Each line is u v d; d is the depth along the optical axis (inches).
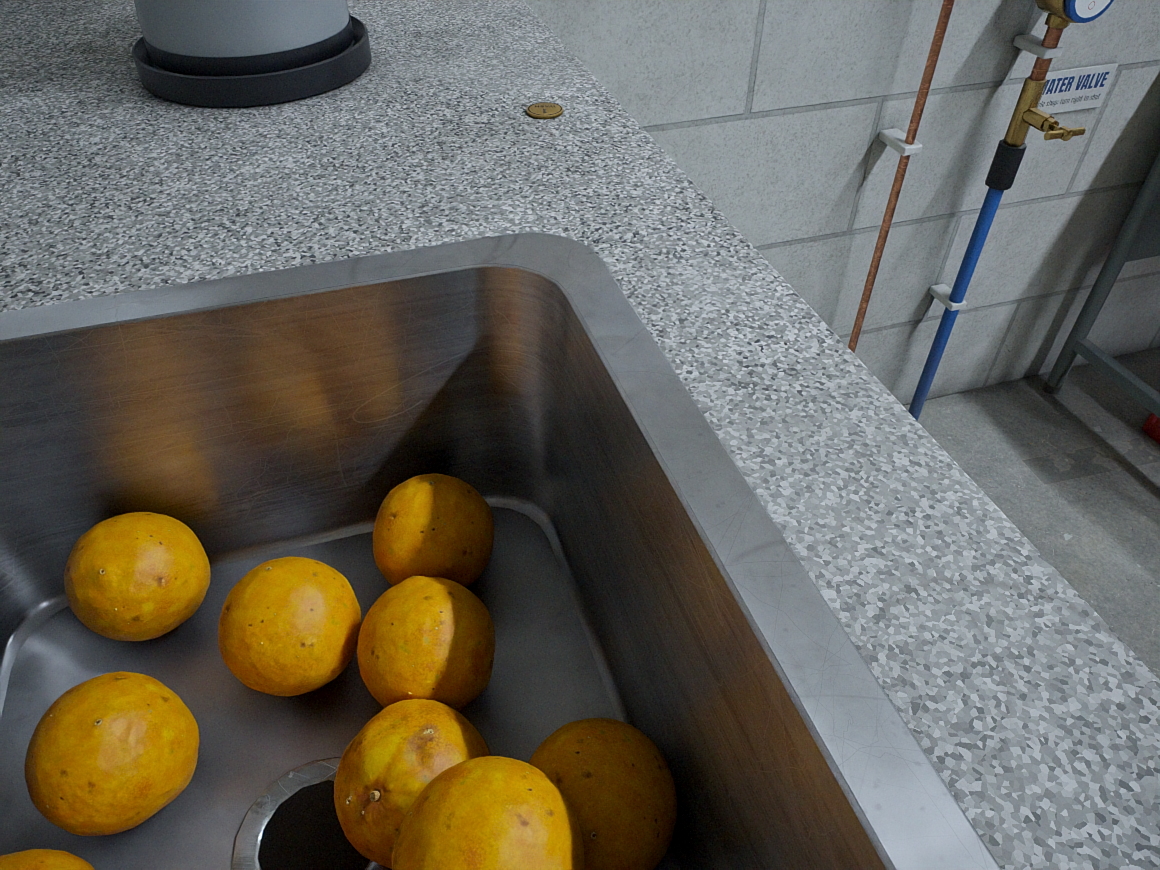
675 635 13.77
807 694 10.21
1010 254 61.47
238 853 15.08
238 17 23.00
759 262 17.87
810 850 10.35
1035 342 69.39
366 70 26.46
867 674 10.41
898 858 8.80
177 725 14.86
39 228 18.91
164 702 14.89
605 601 17.49
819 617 11.04
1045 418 68.33
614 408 14.97
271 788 15.96
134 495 18.40
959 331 65.43
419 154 21.85
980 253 56.60
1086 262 64.71
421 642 15.39
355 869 14.92
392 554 17.72
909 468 13.24
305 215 19.38
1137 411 69.00
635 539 14.98
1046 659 10.67
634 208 19.66
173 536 17.51
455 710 15.11
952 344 66.21
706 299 16.81
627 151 22.01
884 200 54.41
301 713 17.17
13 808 15.73
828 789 9.68
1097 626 11.05
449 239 18.57
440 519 17.66
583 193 20.23
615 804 13.20
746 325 16.14
